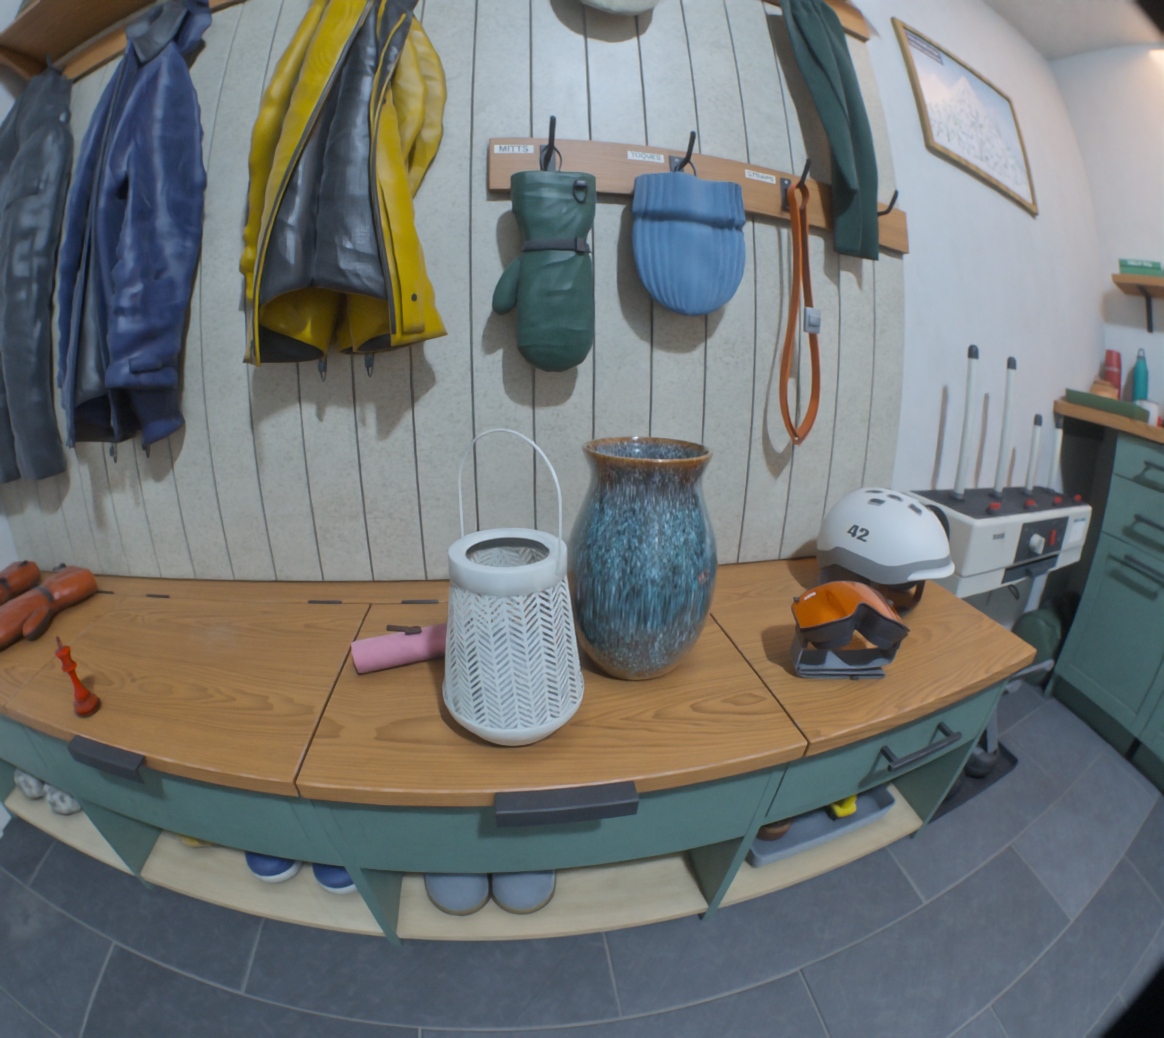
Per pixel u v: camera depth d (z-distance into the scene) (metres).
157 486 0.731
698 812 0.477
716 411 0.787
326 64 0.447
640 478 0.480
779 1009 0.384
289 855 0.460
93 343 0.514
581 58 0.591
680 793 0.462
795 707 0.479
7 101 0.315
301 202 0.506
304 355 0.643
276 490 0.758
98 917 0.382
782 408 0.742
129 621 0.617
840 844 0.638
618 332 0.737
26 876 0.353
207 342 0.674
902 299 0.751
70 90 0.399
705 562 0.502
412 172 0.623
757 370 0.772
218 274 0.643
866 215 0.652
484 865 0.478
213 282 0.646
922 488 0.887
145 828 0.568
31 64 0.296
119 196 0.471
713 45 0.586
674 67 0.602
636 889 0.632
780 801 0.496
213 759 0.385
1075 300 0.783
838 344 0.773
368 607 0.736
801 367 0.776
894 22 0.532
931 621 0.606
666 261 0.639
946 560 0.559
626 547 0.489
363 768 0.411
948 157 0.653
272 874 0.566
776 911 0.579
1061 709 0.785
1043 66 0.496
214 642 0.598
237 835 0.446
